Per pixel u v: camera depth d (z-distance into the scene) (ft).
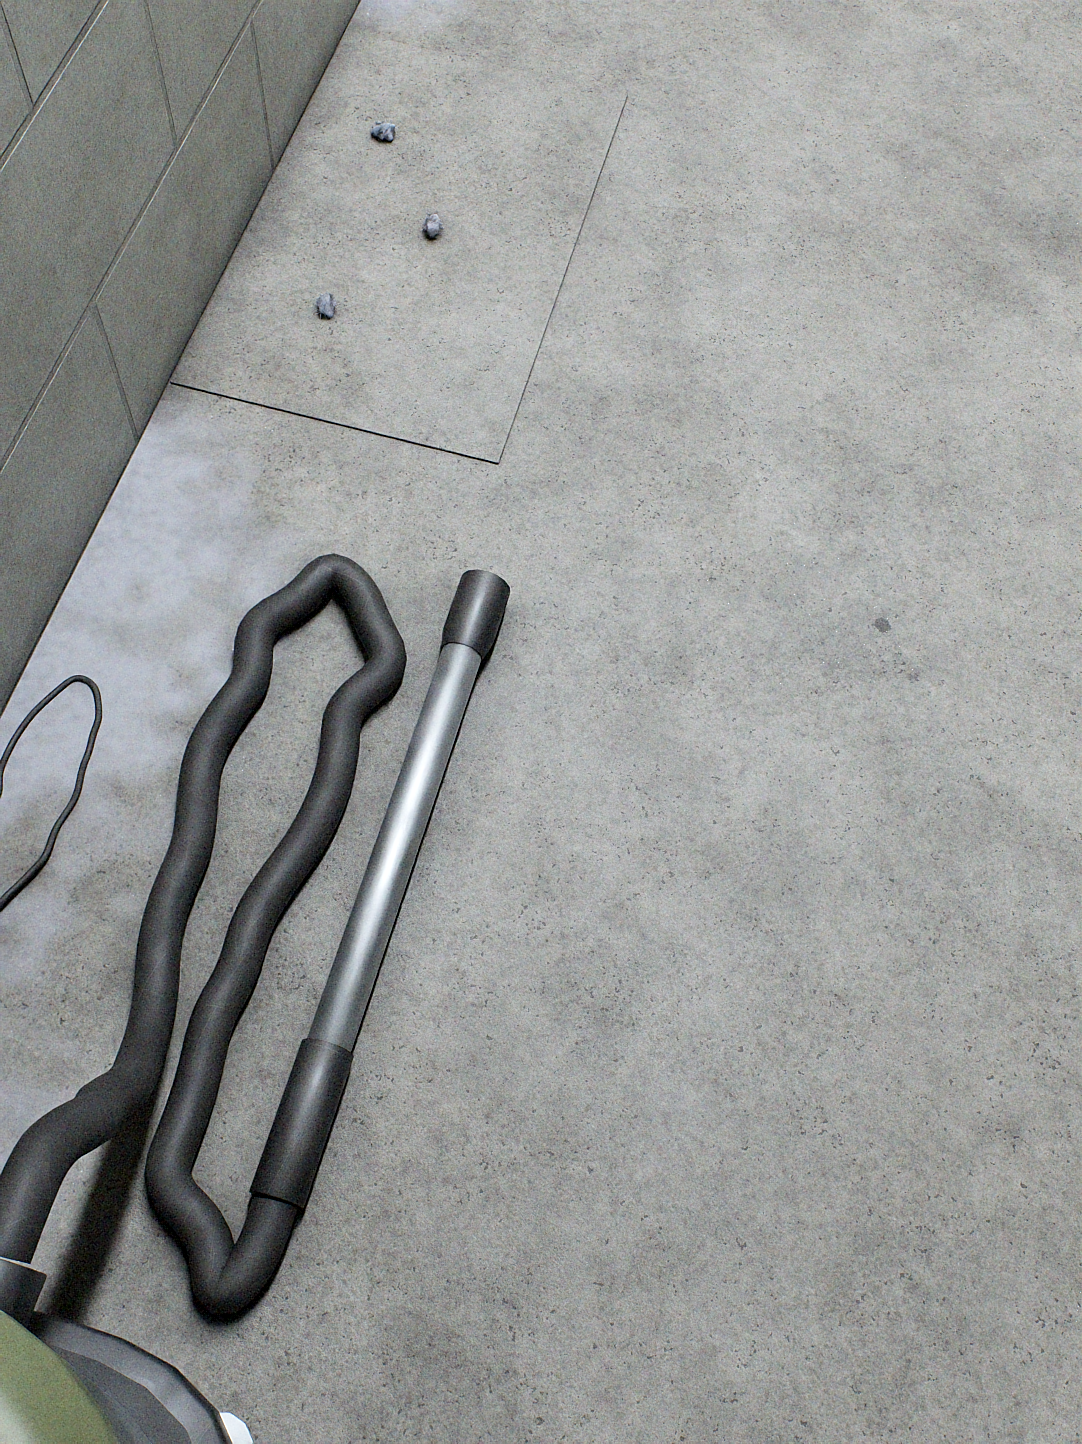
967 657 4.617
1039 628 4.682
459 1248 3.715
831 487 4.899
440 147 5.532
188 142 4.612
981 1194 3.847
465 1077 3.917
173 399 4.921
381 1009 3.990
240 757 4.319
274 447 4.851
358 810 4.260
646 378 5.074
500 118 5.623
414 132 5.562
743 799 4.344
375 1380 3.563
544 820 4.278
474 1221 3.747
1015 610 4.709
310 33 5.439
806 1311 3.690
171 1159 3.664
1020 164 5.674
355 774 4.313
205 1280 3.537
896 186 5.581
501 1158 3.824
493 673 4.497
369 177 5.438
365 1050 3.936
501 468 4.861
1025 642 4.654
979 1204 3.835
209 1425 3.174
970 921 4.203
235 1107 3.848
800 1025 4.033
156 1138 3.702
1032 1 6.137
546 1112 3.885
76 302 4.139
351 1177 3.781
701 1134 3.881
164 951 3.908
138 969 3.888
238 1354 3.573
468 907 4.140
